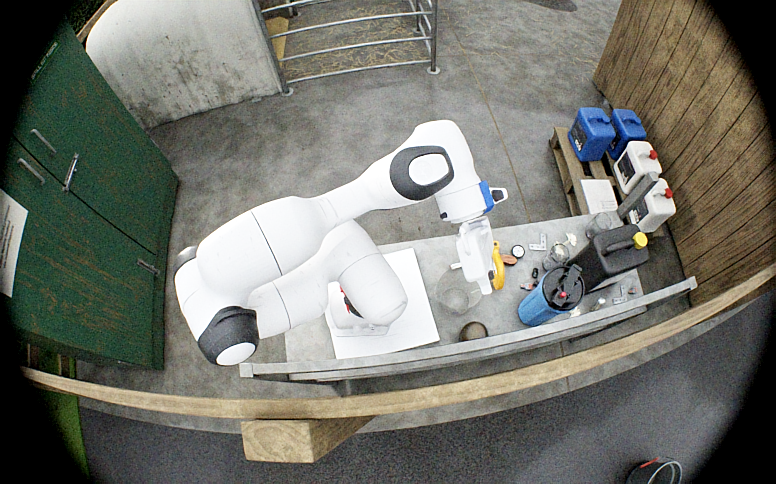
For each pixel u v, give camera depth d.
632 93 1.988
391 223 2.040
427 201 2.084
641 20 1.582
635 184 1.762
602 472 1.343
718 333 1.557
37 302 0.821
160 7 1.662
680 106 1.519
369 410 0.576
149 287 1.718
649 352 1.602
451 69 2.549
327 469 1.498
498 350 1.009
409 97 2.436
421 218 2.042
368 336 1.039
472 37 2.730
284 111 2.462
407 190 0.575
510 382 0.579
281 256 0.487
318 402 0.585
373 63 2.621
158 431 1.558
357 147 2.274
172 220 2.148
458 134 0.623
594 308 0.995
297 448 0.497
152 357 1.621
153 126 2.562
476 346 0.770
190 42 1.955
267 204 0.509
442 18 2.876
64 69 0.963
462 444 1.524
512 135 2.256
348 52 2.700
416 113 2.368
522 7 2.978
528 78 2.490
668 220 1.873
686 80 1.385
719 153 1.270
